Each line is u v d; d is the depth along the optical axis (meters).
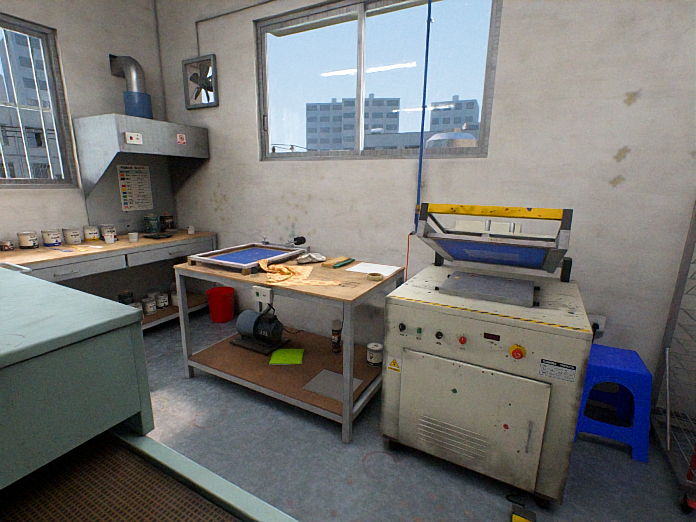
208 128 3.292
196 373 2.483
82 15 2.826
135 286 3.469
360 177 2.648
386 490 1.567
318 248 2.957
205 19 3.042
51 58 2.745
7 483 0.487
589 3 1.836
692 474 1.471
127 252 2.739
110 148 2.680
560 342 1.304
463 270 2.111
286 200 3.020
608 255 2.006
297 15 2.693
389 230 2.618
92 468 0.605
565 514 1.467
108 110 3.072
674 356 1.780
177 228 3.790
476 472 1.569
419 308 1.548
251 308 3.483
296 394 1.989
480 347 1.451
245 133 3.093
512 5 1.995
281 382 2.105
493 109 2.140
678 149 1.781
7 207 2.567
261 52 2.917
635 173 1.880
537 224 2.146
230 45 2.987
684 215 1.819
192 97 3.274
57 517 0.517
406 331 1.600
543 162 2.069
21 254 2.415
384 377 1.705
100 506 0.535
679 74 1.728
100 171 2.803
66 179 2.939
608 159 1.922
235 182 3.261
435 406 1.585
